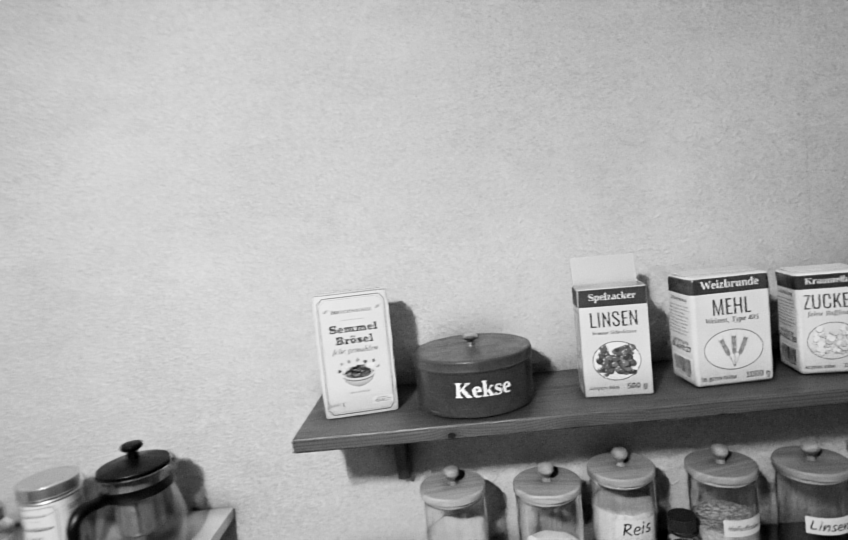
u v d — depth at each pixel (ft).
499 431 2.441
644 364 2.567
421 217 3.036
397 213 3.035
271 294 3.080
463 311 3.074
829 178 2.990
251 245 3.060
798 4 2.920
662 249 3.032
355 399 2.666
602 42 2.949
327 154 3.015
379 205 3.033
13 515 3.201
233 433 3.146
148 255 3.072
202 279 3.078
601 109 2.977
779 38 2.935
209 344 3.107
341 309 2.630
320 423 2.621
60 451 3.167
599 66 2.959
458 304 3.071
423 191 3.024
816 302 2.589
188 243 3.063
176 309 3.094
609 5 2.934
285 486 3.167
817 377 2.579
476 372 2.457
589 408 2.473
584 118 2.982
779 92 2.958
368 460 3.148
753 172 2.993
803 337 2.611
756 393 2.457
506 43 2.956
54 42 2.986
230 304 3.087
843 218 3.006
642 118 2.978
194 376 3.123
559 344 3.081
